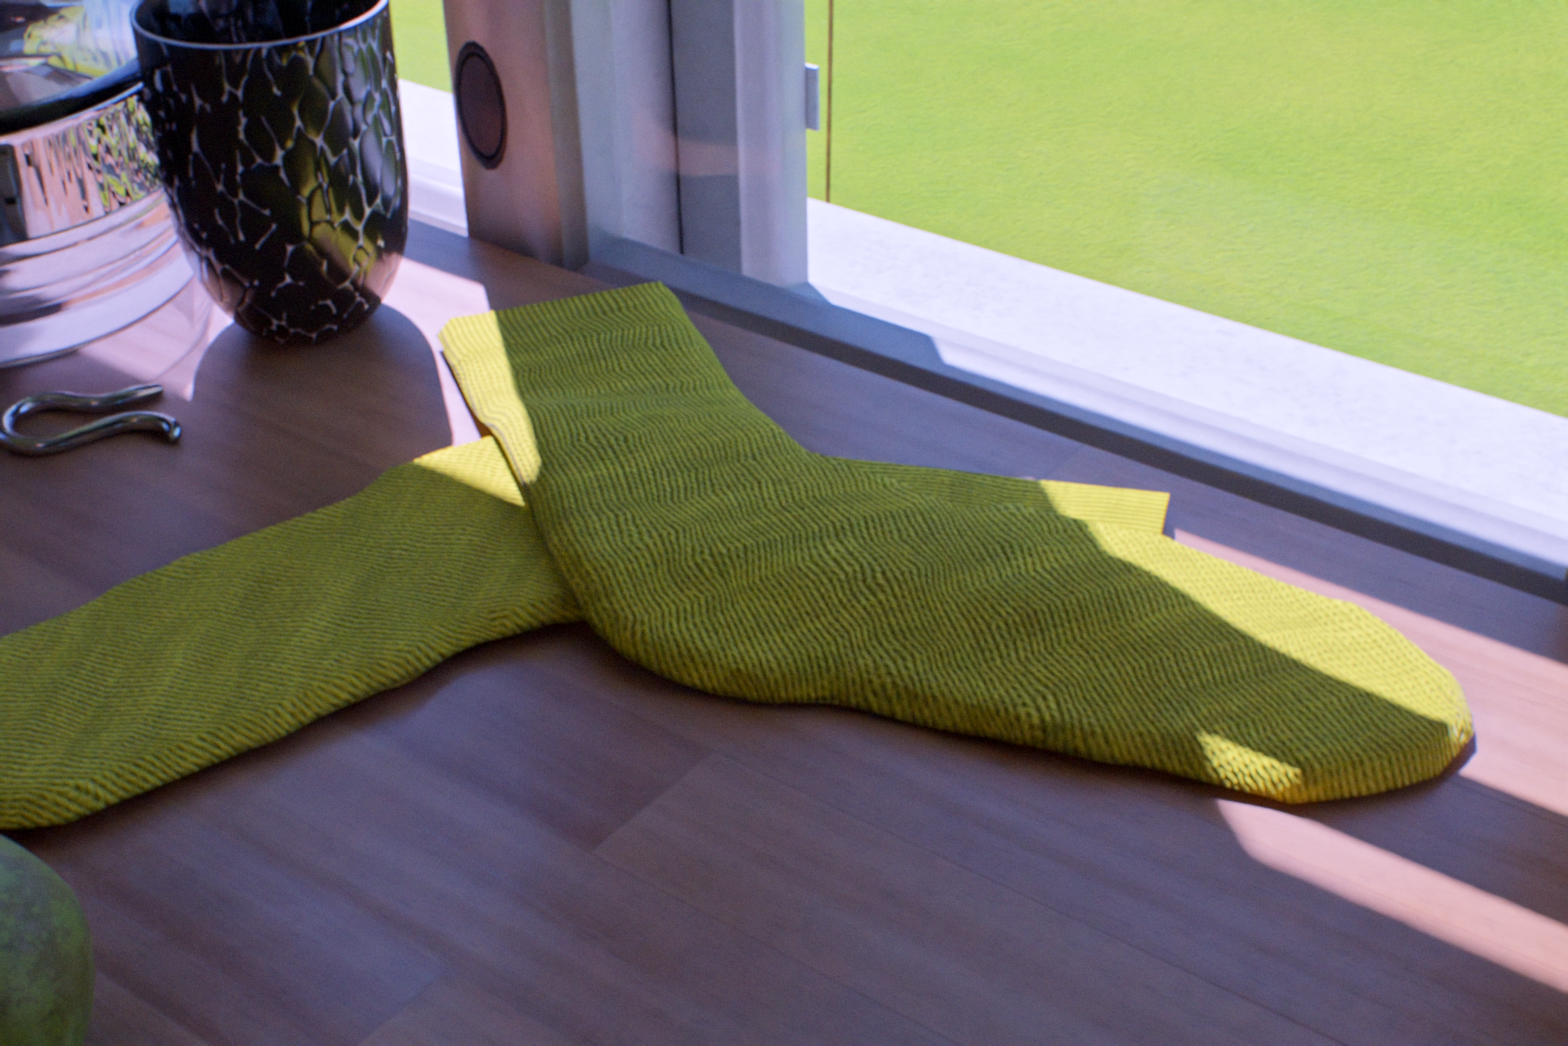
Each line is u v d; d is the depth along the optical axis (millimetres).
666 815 460
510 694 497
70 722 477
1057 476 571
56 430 604
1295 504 567
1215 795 461
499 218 702
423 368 629
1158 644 485
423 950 427
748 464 547
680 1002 414
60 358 640
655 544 519
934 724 480
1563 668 495
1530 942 421
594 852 450
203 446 594
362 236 615
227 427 603
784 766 472
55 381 628
